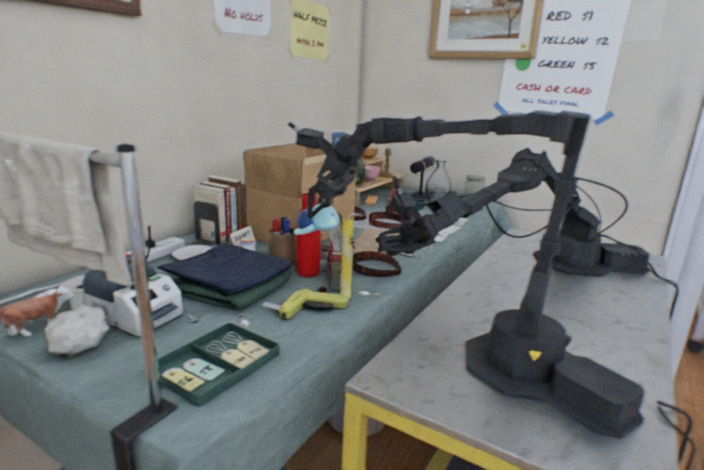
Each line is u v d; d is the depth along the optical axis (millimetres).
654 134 1799
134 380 823
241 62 1657
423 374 819
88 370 846
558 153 1990
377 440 1721
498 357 822
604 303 1114
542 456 648
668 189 1821
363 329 1078
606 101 1850
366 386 782
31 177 738
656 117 1781
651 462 645
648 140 1813
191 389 796
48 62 1123
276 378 843
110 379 823
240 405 771
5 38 1039
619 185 1904
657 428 710
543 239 762
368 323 1097
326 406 993
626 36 1764
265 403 798
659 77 1745
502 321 841
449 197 1059
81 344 862
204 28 1492
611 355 899
